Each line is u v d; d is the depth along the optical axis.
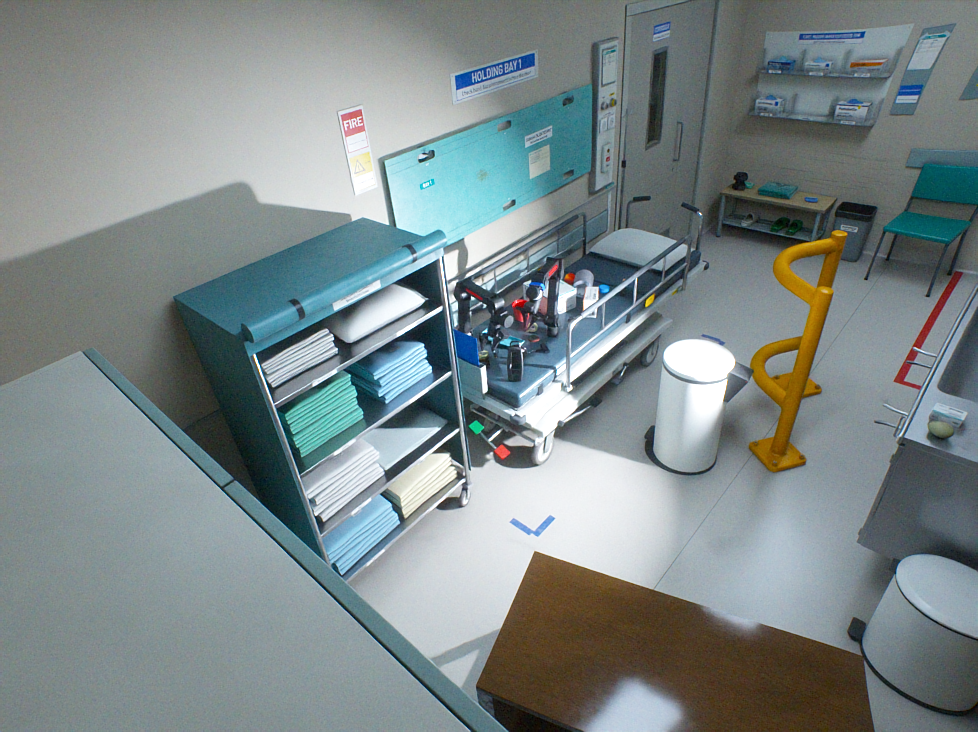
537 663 2.118
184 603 0.580
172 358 2.363
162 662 0.531
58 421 0.844
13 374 1.973
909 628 2.182
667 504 3.200
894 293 4.704
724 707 1.938
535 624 2.239
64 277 1.988
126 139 1.987
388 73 2.654
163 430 0.809
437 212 3.104
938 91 4.492
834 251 3.300
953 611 2.078
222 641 0.543
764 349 3.584
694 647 2.112
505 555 3.024
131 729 0.486
